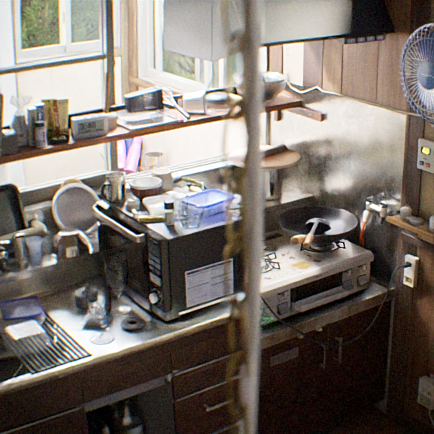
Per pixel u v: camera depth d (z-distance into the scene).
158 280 3.069
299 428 3.695
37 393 2.756
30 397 2.741
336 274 3.658
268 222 4.007
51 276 3.313
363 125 3.771
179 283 3.104
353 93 3.778
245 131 0.286
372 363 3.900
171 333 3.041
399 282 3.797
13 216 3.423
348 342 3.631
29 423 2.814
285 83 4.032
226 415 3.378
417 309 3.750
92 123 3.390
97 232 3.612
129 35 5.194
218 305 3.276
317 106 3.981
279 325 3.514
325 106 3.938
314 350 3.614
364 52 3.671
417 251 3.677
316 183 4.103
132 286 3.253
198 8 3.227
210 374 3.261
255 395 0.323
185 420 3.239
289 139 4.192
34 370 2.872
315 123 4.017
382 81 3.625
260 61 0.281
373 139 3.741
